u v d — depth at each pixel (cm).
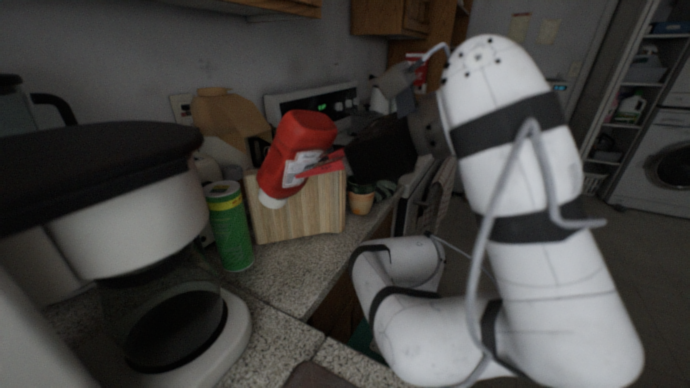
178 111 79.7
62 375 20.3
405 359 24.9
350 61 161.6
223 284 51.8
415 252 44.9
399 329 26.2
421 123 28.7
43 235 20.8
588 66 213.9
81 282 47.9
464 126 20.9
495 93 20.7
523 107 18.3
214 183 50.9
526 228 19.3
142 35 68.0
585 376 18.1
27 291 20.8
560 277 19.6
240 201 49.9
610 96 183.7
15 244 19.6
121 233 23.6
